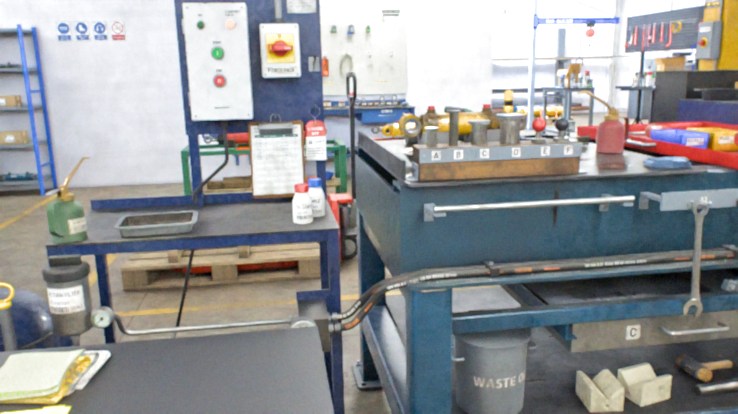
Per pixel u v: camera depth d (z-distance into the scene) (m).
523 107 13.985
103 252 1.526
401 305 2.431
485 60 7.537
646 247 1.612
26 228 5.242
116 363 1.209
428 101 7.541
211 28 1.699
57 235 1.472
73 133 7.002
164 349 1.266
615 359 1.947
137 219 1.656
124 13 6.809
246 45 1.723
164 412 1.030
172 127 7.152
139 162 7.182
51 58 6.797
